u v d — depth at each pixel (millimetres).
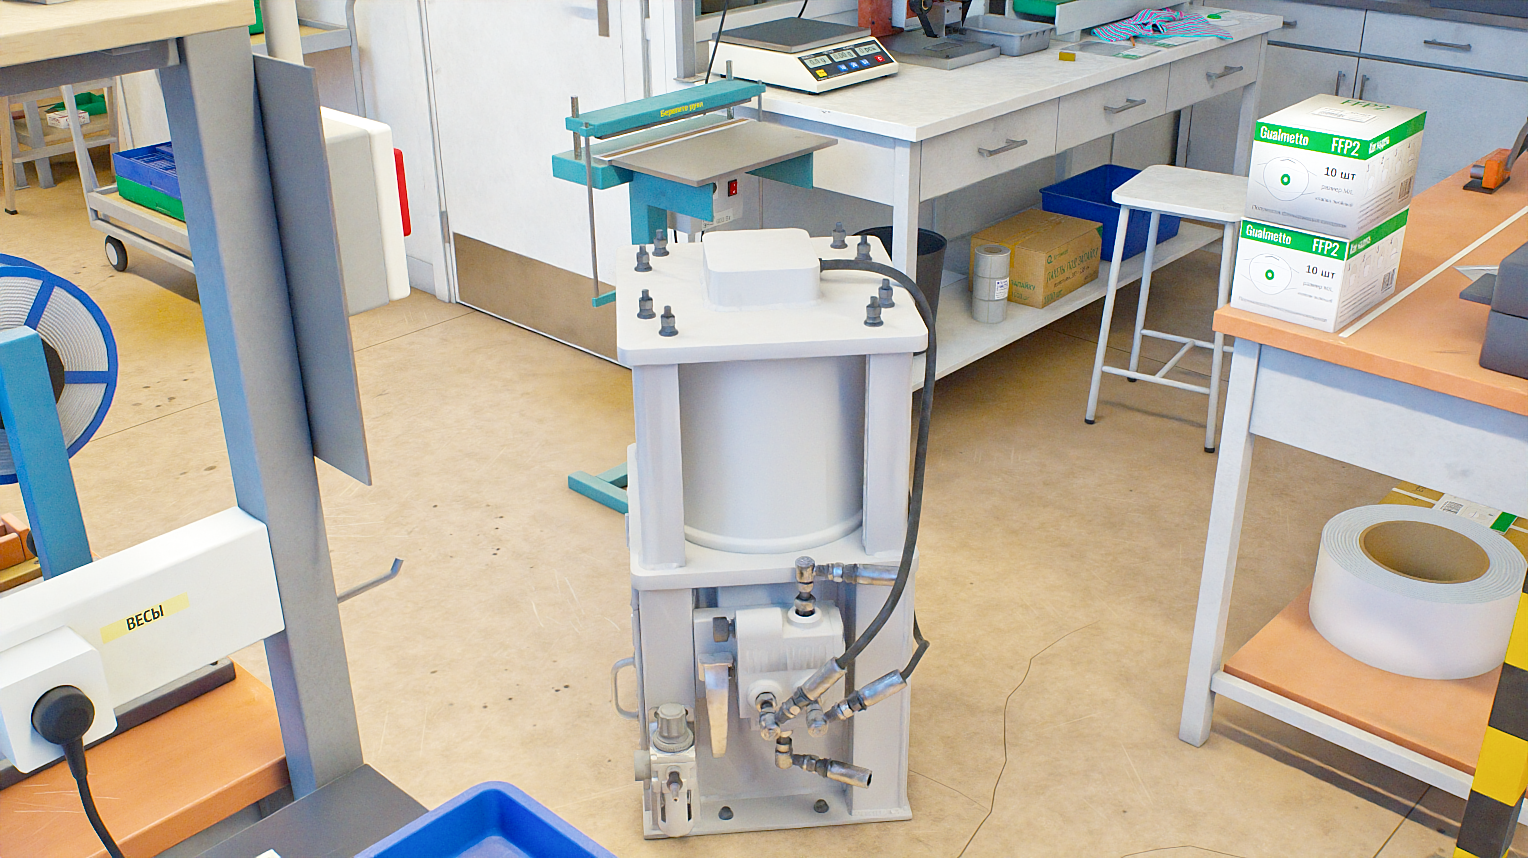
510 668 2764
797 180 3104
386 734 2584
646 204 3193
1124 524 3240
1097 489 3389
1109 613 2916
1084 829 2344
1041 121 3444
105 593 1064
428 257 4564
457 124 4215
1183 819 2361
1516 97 4565
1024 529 3224
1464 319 2172
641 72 3593
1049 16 3795
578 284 4066
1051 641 2829
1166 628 2865
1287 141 2078
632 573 2132
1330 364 2138
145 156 4752
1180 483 3412
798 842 2324
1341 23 4868
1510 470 2004
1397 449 2109
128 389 3961
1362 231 2085
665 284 2198
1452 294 2269
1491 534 2566
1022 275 3882
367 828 1212
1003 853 2296
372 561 3125
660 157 2952
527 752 2536
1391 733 2301
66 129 5799
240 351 1089
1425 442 2076
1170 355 4104
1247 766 2480
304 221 1055
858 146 3196
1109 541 3173
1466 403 2017
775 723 2084
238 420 1126
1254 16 4183
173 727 1337
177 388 3963
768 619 2128
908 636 2228
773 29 3478
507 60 3961
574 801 2419
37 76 932
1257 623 2876
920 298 2163
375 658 2797
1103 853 2293
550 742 2561
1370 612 2437
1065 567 3077
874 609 2202
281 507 1156
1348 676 2440
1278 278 2157
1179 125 5506
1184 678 2713
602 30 3656
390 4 4265
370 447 3624
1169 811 2380
